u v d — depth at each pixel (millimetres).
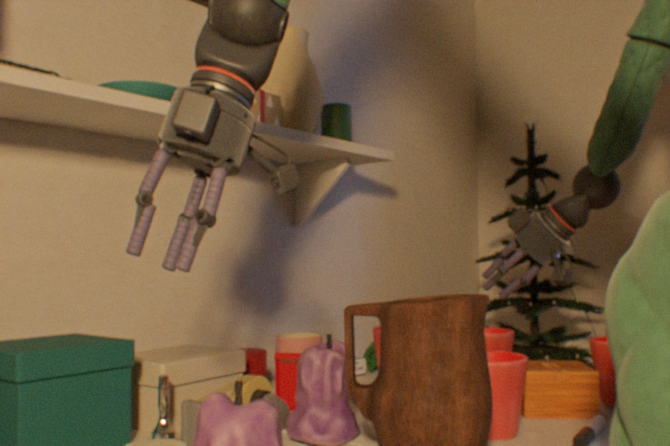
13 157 909
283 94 1172
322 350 826
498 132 1979
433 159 1810
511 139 1953
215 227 1189
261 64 640
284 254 1329
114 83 907
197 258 1155
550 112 1883
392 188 1646
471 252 1968
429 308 682
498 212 1971
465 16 1989
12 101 808
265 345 1279
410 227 1705
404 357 688
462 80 1959
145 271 1070
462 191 1936
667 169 1690
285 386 995
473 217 1986
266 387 887
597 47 1807
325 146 1155
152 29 1097
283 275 1325
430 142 1800
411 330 686
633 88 1058
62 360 748
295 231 1358
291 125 1184
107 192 1021
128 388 818
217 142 604
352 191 1515
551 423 910
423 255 1751
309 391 819
